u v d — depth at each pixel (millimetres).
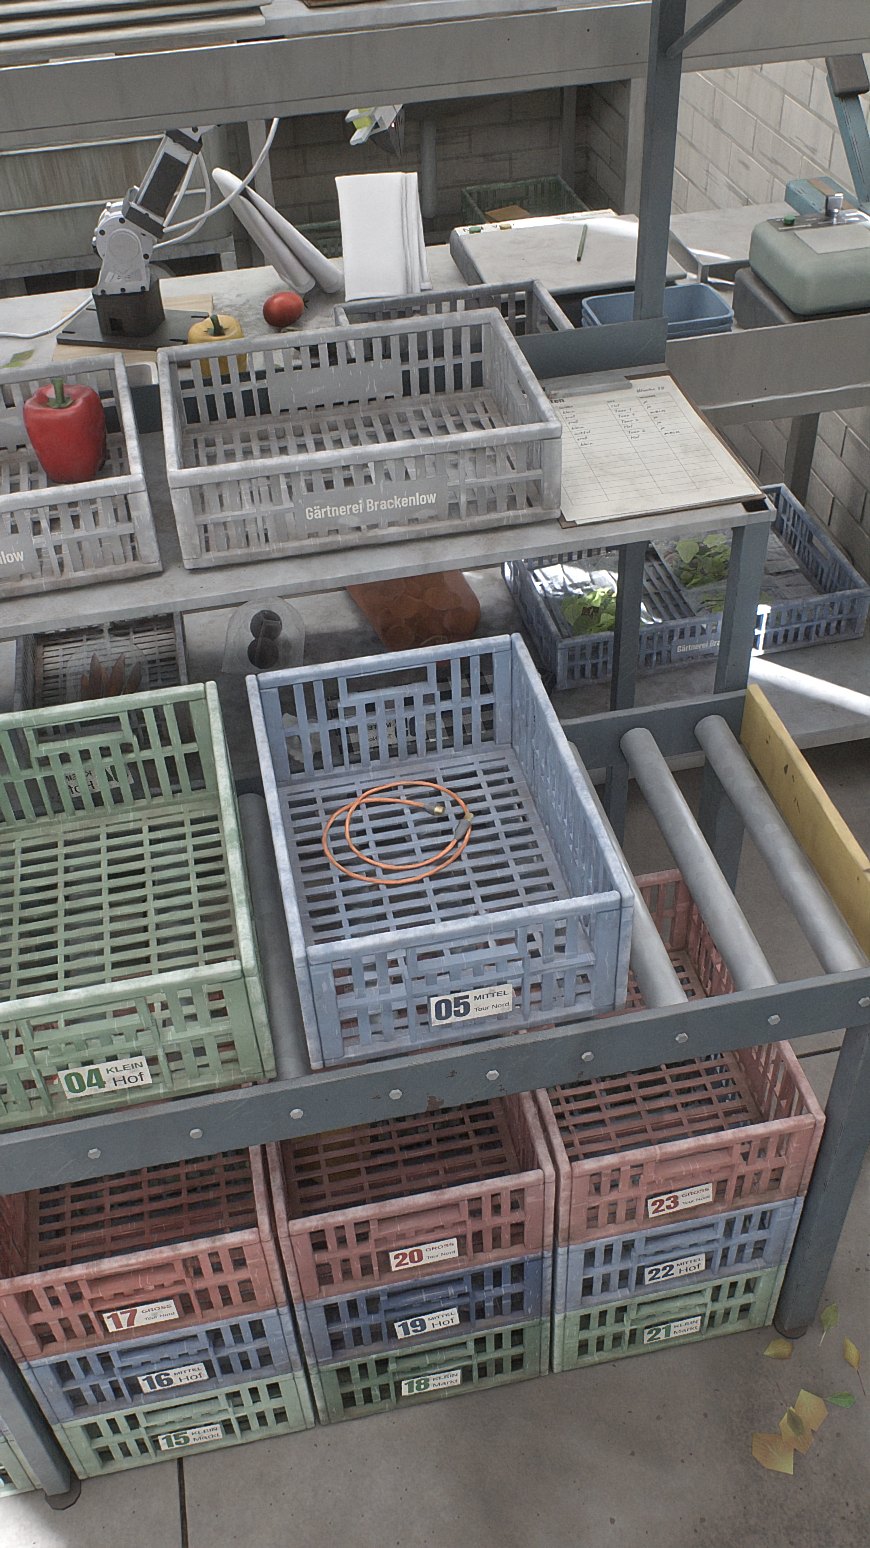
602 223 2189
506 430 1371
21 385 1978
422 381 1681
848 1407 1731
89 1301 1439
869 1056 1384
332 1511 1669
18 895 1427
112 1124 1209
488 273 2060
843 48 1620
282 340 1564
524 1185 1452
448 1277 1550
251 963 1140
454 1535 1643
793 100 2781
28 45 1121
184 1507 1686
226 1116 1234
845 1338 1797
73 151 3297
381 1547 1637
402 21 1213
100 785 1481
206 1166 1655
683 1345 1802
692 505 1468
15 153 3267
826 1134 1515
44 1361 1493
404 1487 1686
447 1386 1732
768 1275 1709
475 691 1500
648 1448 1707
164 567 1431
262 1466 1712
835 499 2888
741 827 1720
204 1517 1671
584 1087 1714
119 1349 1511
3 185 3319
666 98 1522
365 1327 1605
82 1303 1450
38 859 1558
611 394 1663
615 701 2102
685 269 2246
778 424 3109
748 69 2959
